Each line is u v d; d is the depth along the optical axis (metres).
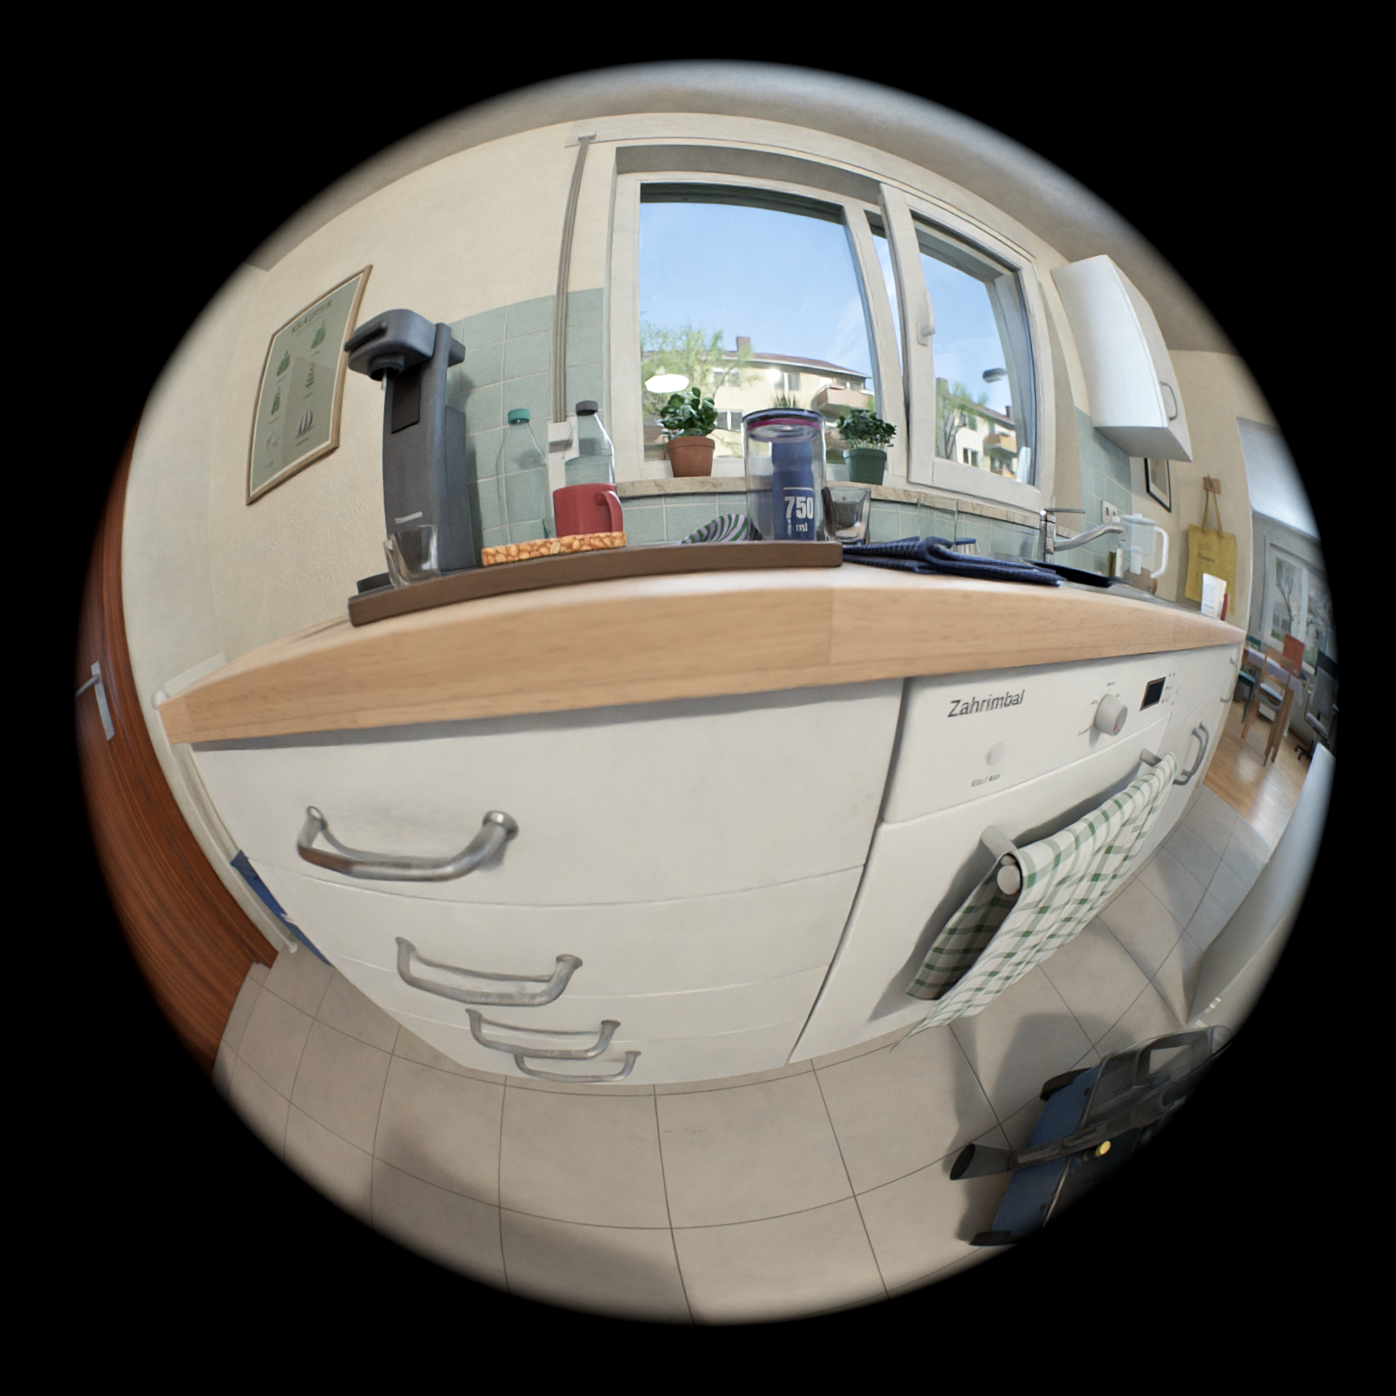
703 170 0.344
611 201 0.354
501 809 0.178
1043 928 0.239
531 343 0.484
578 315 0.474
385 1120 0.234
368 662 0.117
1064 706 0.206
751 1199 0.247
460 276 0.363
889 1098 0.414
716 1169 0.320
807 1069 0.521
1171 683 0.245
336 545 0.552
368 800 0.166
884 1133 0.339
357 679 0.118
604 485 0.397
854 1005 0.351
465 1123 0.326
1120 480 0.700
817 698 0.177
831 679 0.146
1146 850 0.533
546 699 0.134
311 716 0.119
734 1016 0.309
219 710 0.102
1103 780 0.272
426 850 0.183
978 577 0.201
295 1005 0.377
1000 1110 0.279
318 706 0.118
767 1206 0.227
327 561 0.558
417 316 0.253
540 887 0.202
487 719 0.159
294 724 0.118
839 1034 0.403
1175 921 0.404
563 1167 0.292
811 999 0.316
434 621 0.123
